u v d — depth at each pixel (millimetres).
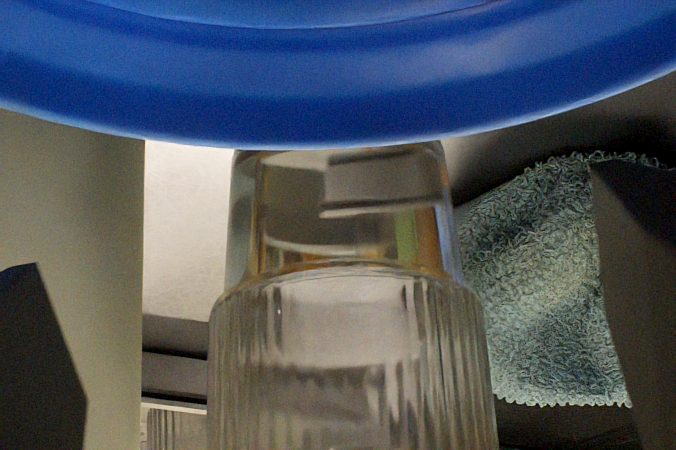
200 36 267
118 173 293
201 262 402
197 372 471
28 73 252
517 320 340
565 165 343
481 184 361
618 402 396
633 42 249
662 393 60
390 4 264
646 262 57
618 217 63
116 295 282
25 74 251
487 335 346
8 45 250
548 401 354
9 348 68
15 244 263
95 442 264
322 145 265
